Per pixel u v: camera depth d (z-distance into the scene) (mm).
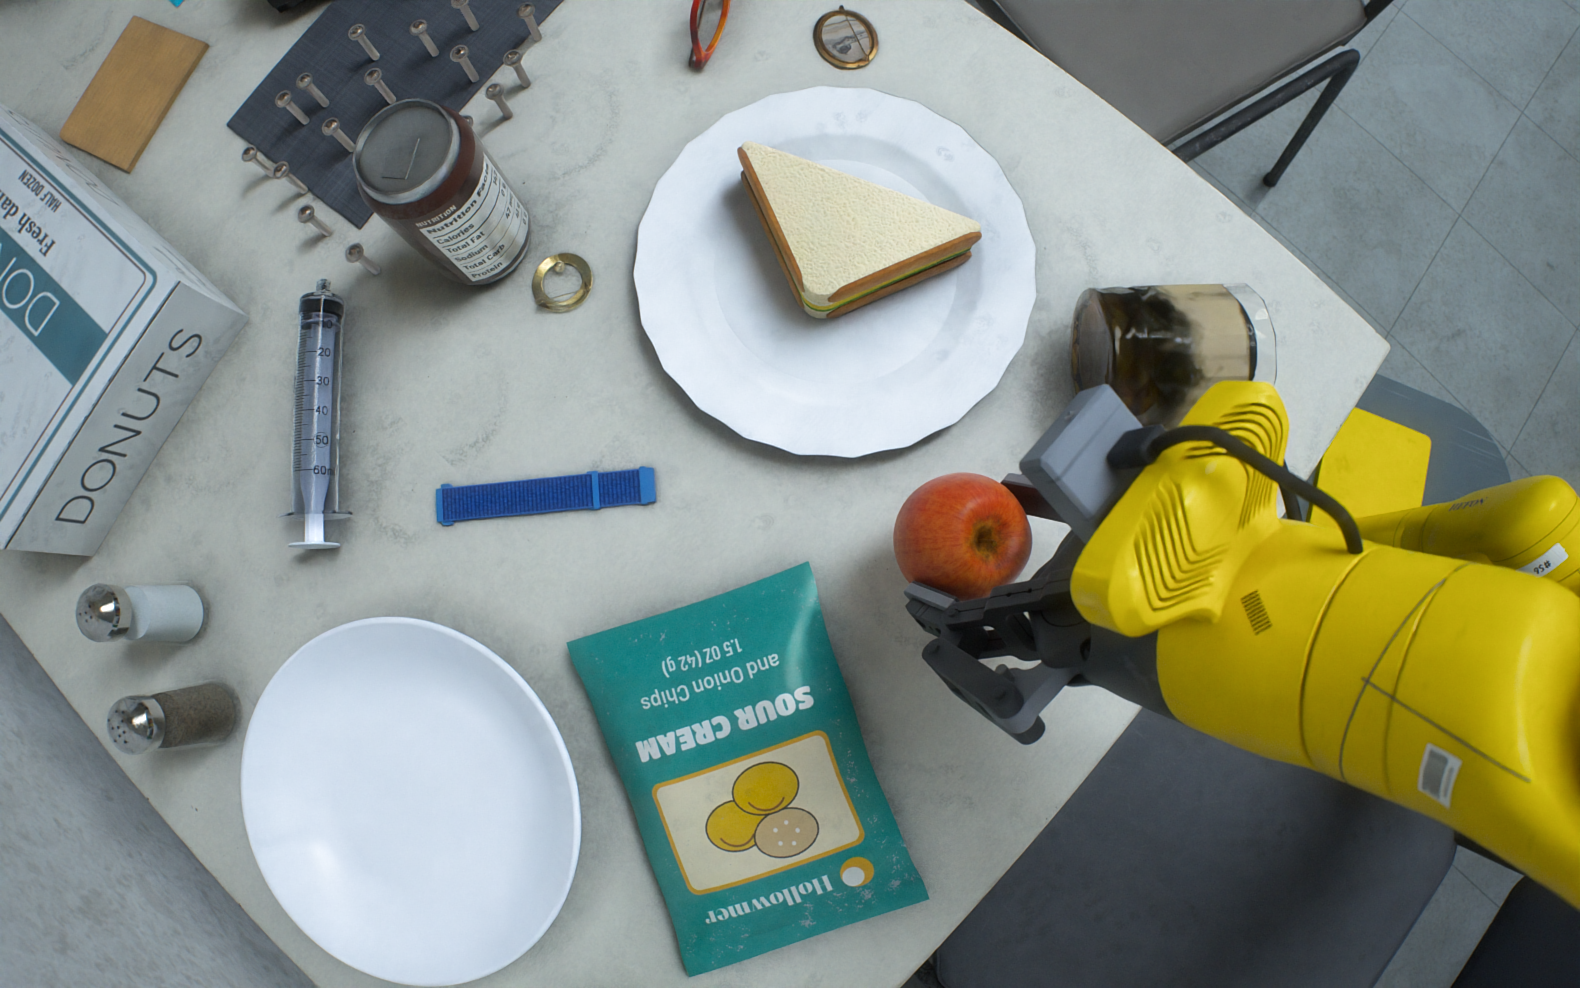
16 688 479
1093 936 708
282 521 485
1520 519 595
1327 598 211
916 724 468
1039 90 512
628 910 457
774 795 436
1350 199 1277
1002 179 486
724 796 434
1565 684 165
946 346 483
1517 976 572
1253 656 223
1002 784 464
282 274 504
